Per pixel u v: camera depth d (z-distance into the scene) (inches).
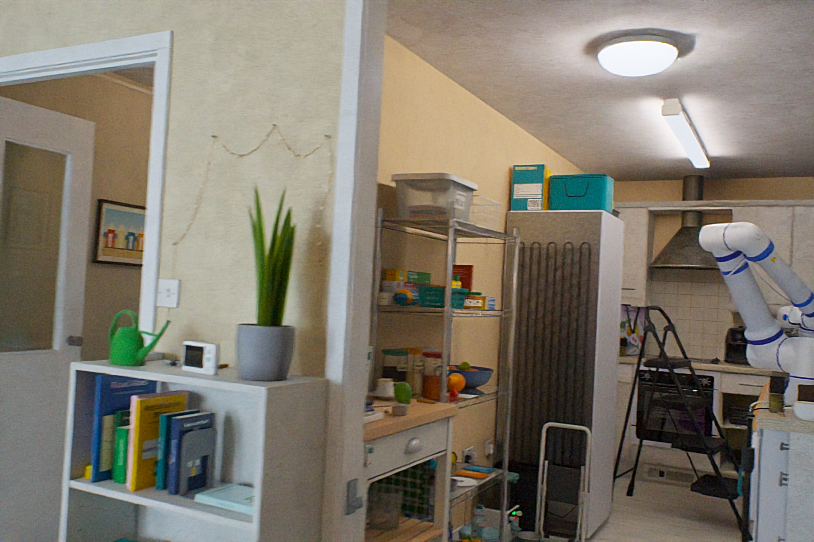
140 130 154.90
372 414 88.05
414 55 126.88
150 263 89.83
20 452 122.76
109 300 149.40
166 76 90.05
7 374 120.23
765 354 131.01
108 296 149.15
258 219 73.36
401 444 90.51
